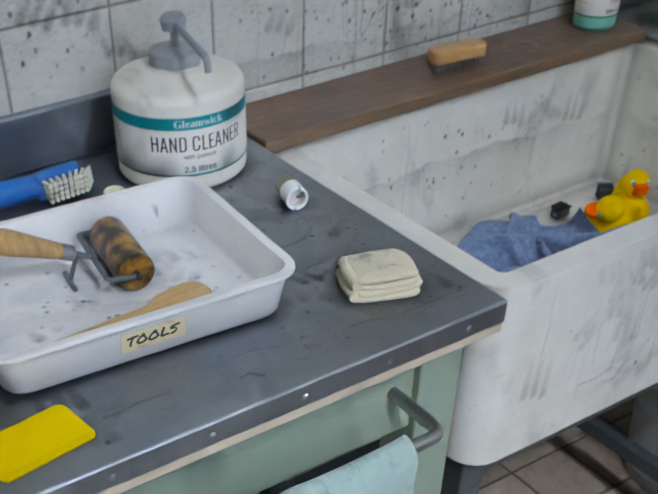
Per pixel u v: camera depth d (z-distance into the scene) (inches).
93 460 34.30
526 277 43.25
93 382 37.67
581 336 47.49
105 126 52.42
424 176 61.25
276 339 39.37
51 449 34.70
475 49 58.72
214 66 48.00
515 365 45.90
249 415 36.44
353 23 57.79
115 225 42.96
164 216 45.98
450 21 61.52
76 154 52.46
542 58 60.35
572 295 45.03
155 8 50.86
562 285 44.14
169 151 47.64
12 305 41.67
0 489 33.36
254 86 56.68
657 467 75.53
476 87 58.54
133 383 37.54
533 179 66.81
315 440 42.02
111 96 48.51
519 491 83.91
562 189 69.02
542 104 63.21
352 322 40.07
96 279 42.99
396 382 42.71
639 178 63.36
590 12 62.79
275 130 53.87
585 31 63.58
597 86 65.00
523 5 63.94
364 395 42.04
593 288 45.61
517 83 61.01
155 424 35.65
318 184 49.31
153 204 45.44
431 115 58.74
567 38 62.75
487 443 48.93
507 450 50.07
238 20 53.75
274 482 42.18
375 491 39.30
